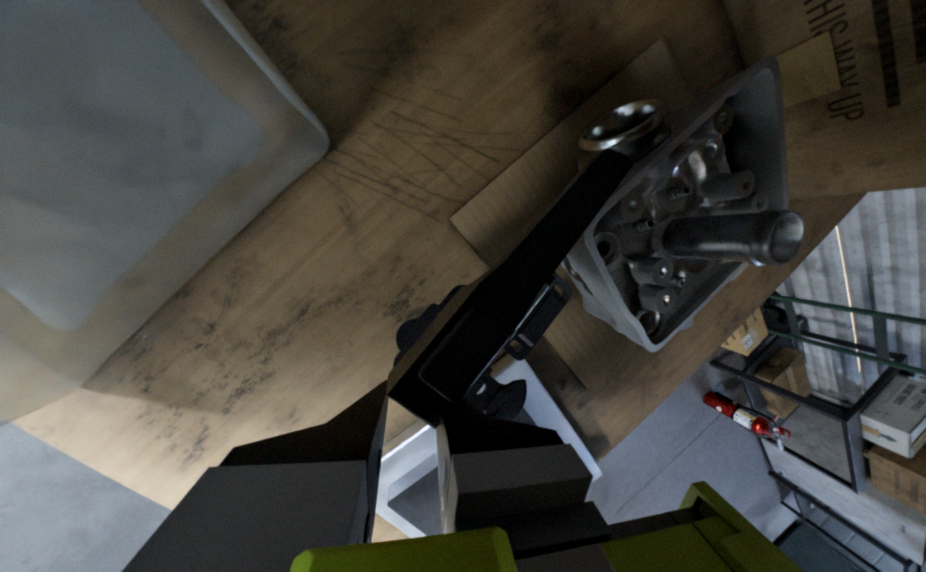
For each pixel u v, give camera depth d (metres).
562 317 0.229
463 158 0.188
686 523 0.064
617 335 0.247
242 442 0.198
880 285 1.086
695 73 0.212
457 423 0.085
